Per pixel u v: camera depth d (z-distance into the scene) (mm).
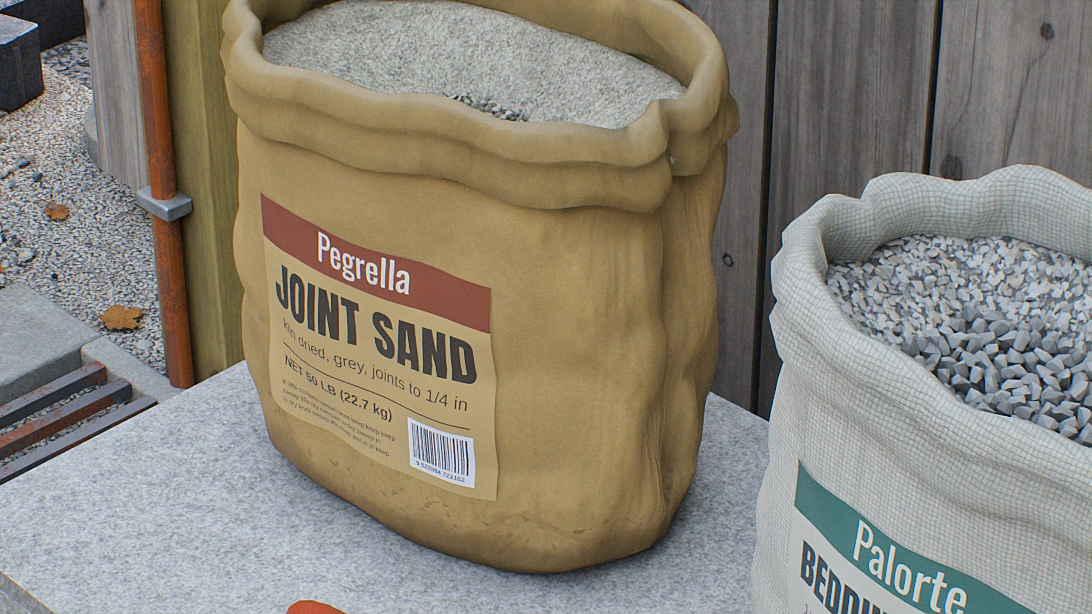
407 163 1408
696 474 1657
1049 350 1302
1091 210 1309
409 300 1467
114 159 2378
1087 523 1126
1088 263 1339
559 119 1535
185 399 1732
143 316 2282
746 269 1785
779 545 1333
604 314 1430
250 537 1600
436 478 1521
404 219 1446
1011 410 1255
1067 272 1329
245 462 1669
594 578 1564
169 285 2072
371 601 1545
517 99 1554
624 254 1422
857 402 1209
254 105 1476
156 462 1669
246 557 1582
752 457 1673
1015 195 1336
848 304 1313
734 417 1713
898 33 1593
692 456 1555
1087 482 1120
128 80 2303
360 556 1584
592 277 1417
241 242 1580
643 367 1458
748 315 1803
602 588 1556
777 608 1363
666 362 1484
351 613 1535
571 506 1502
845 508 1257
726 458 1672
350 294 1492
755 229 1762
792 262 1246
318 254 1497
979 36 1544
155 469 1662
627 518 1530
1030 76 1527
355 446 1555
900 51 1597
